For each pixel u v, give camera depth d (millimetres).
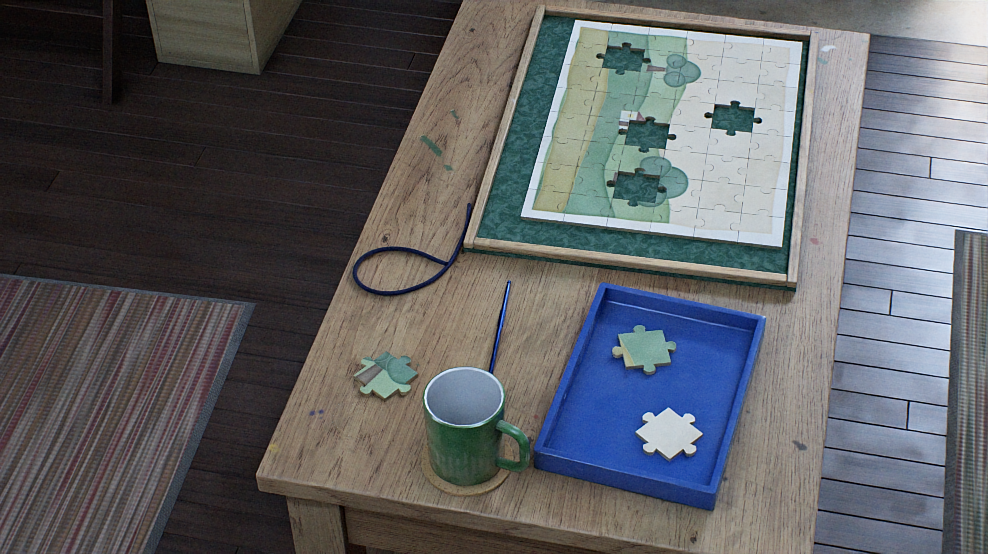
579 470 1625
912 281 2498
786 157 1987
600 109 2063
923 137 2756
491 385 1615
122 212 2648
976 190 2653
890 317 2442
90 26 2836
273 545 2149
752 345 1728
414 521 1691
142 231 2613
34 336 2434
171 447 2269
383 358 1758
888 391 2332
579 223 1905
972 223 2594
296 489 1649
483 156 2016
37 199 2675
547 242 1888
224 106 2853
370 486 1634
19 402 2336
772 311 1808
